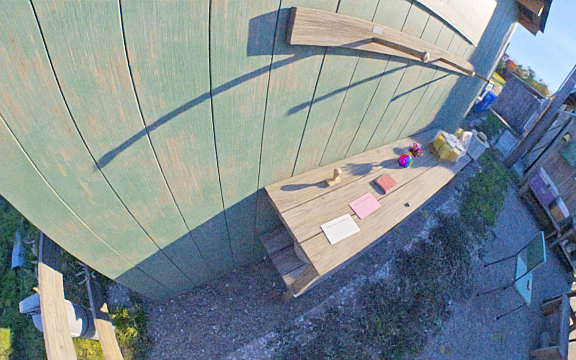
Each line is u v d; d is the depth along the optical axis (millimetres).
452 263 1686
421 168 1040
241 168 638
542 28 651
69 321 529
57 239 371
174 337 1017
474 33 654
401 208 836
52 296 405
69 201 344
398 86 734
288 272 1018
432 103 1039
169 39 271
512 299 1467
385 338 1223
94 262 534
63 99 212
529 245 1176
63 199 328
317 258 646
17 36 88
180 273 967
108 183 398
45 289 381
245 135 546
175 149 454
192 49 309
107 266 593
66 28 140
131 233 561
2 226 851
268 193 765
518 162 3961
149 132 382
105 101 275
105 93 265
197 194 615
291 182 814
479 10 523
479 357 1083
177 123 408
